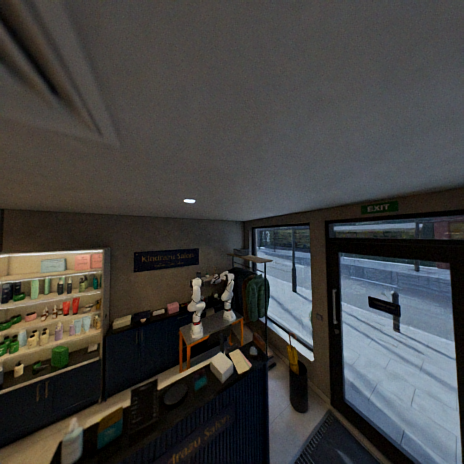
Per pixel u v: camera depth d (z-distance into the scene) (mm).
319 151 541
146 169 676
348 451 1354
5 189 947
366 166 666
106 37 224
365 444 1402
